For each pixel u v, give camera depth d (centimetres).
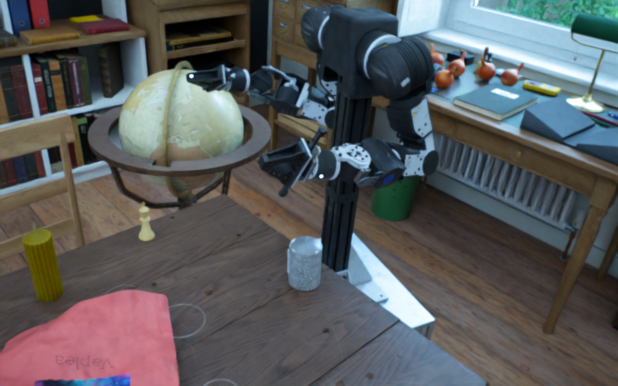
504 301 223.9
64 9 273.8
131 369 84.2
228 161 143.2
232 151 153.4
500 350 200.0
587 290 233.9
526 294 228.8
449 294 225.2
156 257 116.8
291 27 273.8
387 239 256.3
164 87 144.3
